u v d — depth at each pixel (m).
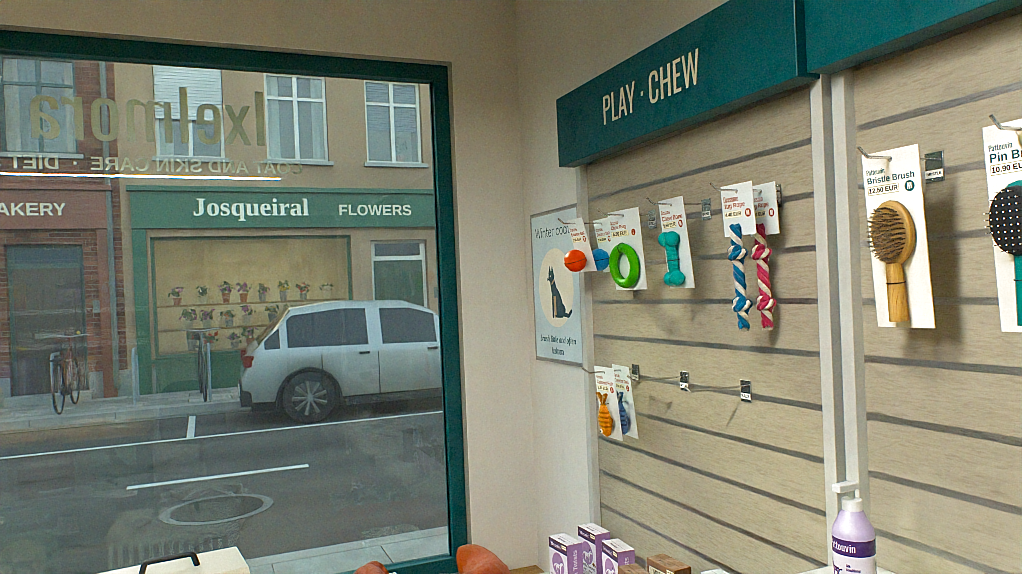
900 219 1.101
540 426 2.644
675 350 1.824
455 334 2.650
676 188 1.792
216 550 2.190
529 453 2.701
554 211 2.432
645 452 1.967
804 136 1.408
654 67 1.721
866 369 1.298
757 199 1.480
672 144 1.800
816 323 1.400
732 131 1.597
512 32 2.691
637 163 1.947
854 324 1.295
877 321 1.273
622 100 1.855
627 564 1.924
